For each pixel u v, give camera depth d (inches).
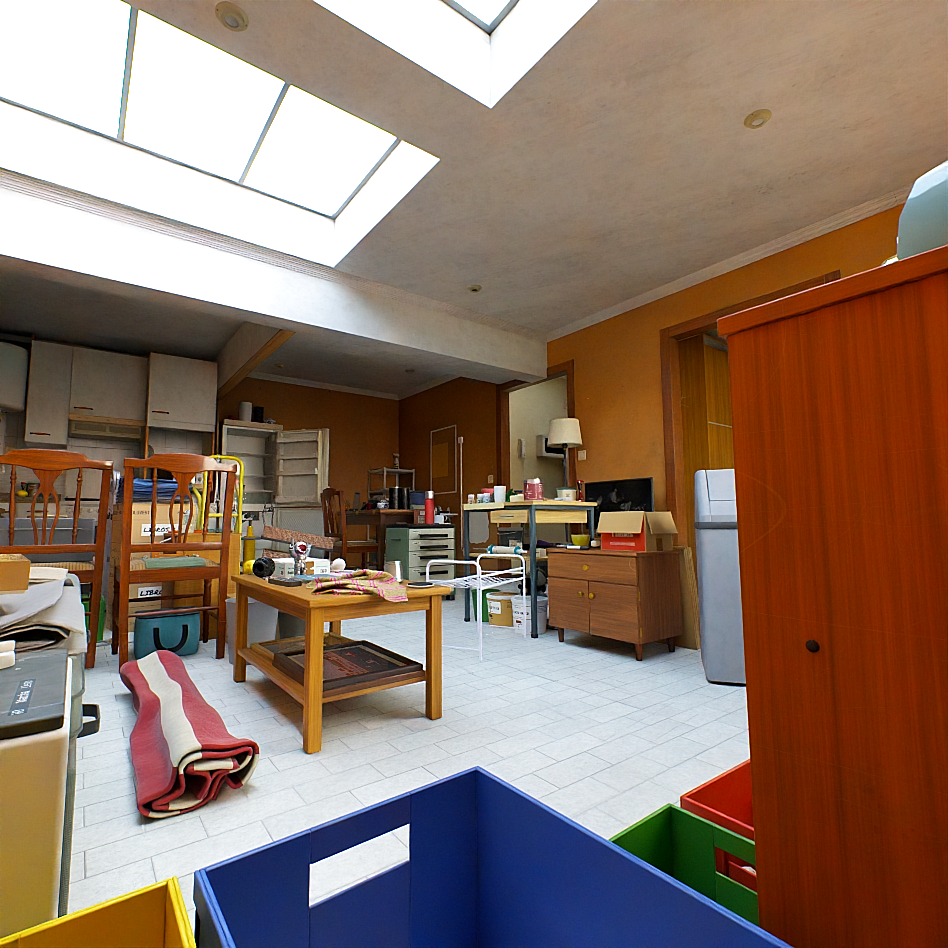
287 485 220.62
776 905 15.30
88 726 39.94
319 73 82.40
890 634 13.50
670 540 99.68
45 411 186.61
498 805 21.00
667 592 97.37
